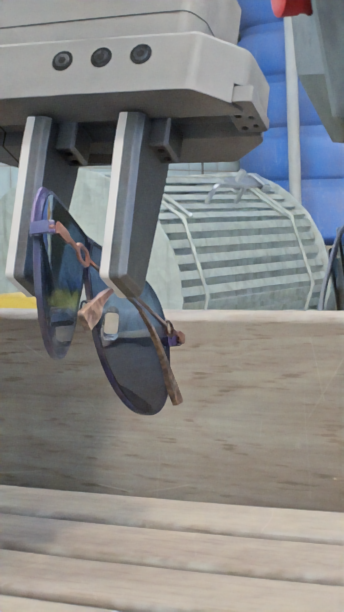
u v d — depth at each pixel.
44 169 0.510
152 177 0.509
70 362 0.649
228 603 0.448
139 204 0.498
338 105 0.958
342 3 0.906
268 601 0.448
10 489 0.651
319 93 1.018
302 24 1.027
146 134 0.503
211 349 0.614
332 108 0.970
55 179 0.518
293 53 3.353
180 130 0.522
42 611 0.444
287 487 0.600
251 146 0.518
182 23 0.499
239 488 0.611
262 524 0.563
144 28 0.503
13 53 0.515
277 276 2.989
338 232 1.055
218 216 2.612
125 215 0.491
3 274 2.563
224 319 0.610
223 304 2.535
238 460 0.610
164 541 0.538
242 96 0.491
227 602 0.449
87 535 0.552
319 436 0.591
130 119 0.501
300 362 0.593
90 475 0.648
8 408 0.668
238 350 0.607
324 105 1.021
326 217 3.404
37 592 0.473
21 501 0.622
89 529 0.563
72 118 0.516
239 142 0.516
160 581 0.478
